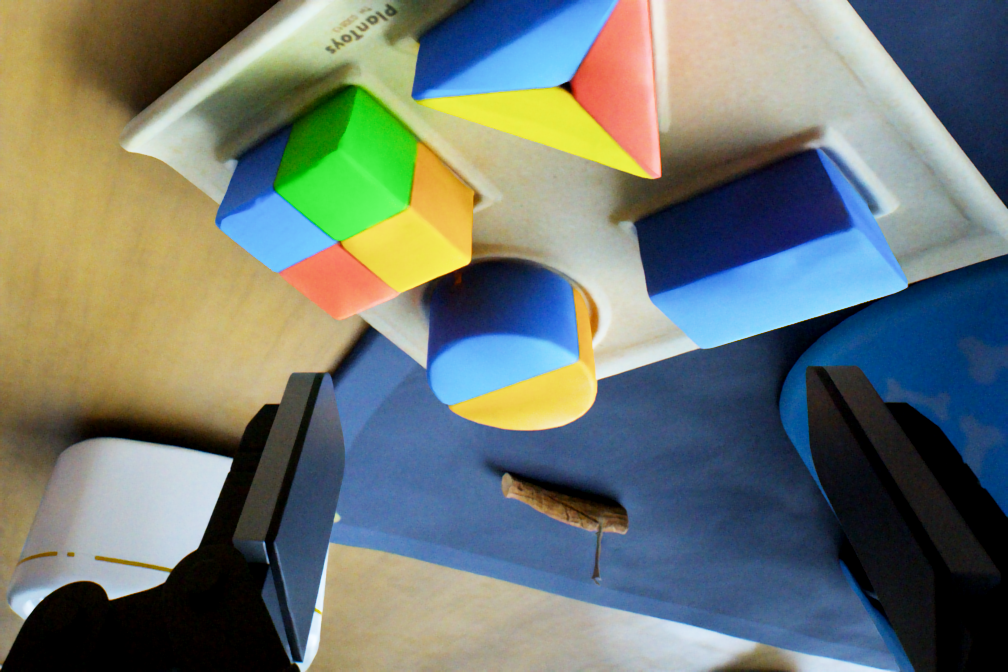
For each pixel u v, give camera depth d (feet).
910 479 0.322
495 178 0.683
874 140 0.582
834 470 0.379
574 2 0.477
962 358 0.723
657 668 1.612
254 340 0.989
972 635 0.273
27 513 1.447
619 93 0.507
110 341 1.029
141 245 0.889
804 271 0.559
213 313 0.961
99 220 0.868
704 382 0.933
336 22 0.611
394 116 0.660
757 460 1.033
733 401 0.952
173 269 0.912
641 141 0.526
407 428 1.074
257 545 0.351
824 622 1.351
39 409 1.175
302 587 0.375
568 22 0.485
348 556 1.410
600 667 1.647
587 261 0.718
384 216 0.616
